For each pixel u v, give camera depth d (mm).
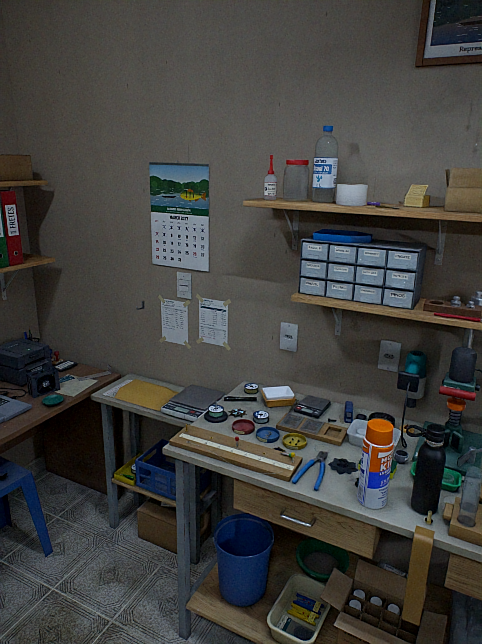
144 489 2353
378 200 1757
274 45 1782
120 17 2036
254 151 1922
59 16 2171
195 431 1761
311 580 1932
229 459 1606
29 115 2401
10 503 2692
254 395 2074
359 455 1671
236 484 1620
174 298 2290
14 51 2338
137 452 2584
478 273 1671
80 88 2221
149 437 2609
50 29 2211
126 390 2260
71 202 2425
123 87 2117
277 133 1861
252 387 2095
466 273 1688
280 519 1574
